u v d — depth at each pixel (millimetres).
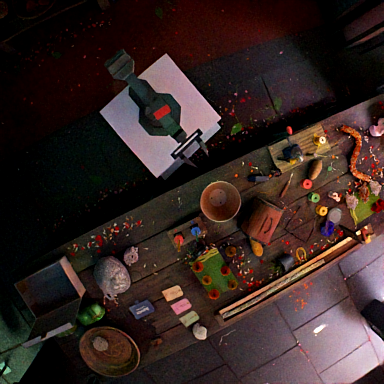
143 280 1284
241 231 1404
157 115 1055
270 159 1505
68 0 1404
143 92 1020
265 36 2187
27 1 1284
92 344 1166
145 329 1284
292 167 1530
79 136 1720
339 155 1650
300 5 2280
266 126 2225
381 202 1730
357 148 1667
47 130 1625
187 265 1366
